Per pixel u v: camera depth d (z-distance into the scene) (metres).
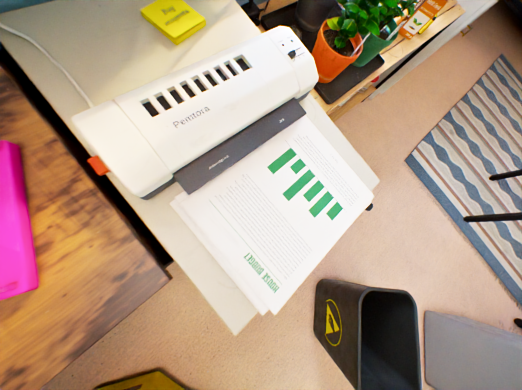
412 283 1.217
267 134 0.321
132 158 0.224
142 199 0.284
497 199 1.593
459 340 0.995
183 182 0.271
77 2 0.321
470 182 1.552
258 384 0.890
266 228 0.315
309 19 0.541
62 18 0.310
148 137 0.234
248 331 0.925
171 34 0.339
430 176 1.451
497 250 1.467
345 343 0.744
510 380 0.813
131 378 0.782
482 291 1.350
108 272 0.239
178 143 0.247
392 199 1.319
